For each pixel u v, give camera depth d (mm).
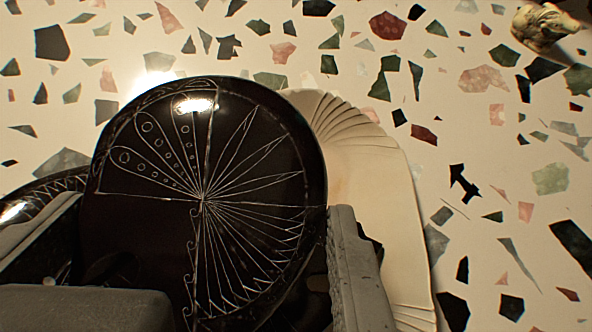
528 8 313
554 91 316
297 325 221
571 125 306
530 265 267
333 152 291
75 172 208
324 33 329
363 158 285
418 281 227
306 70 316
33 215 187
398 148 277
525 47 331
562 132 304
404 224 249
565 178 290
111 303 59
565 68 325
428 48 327
